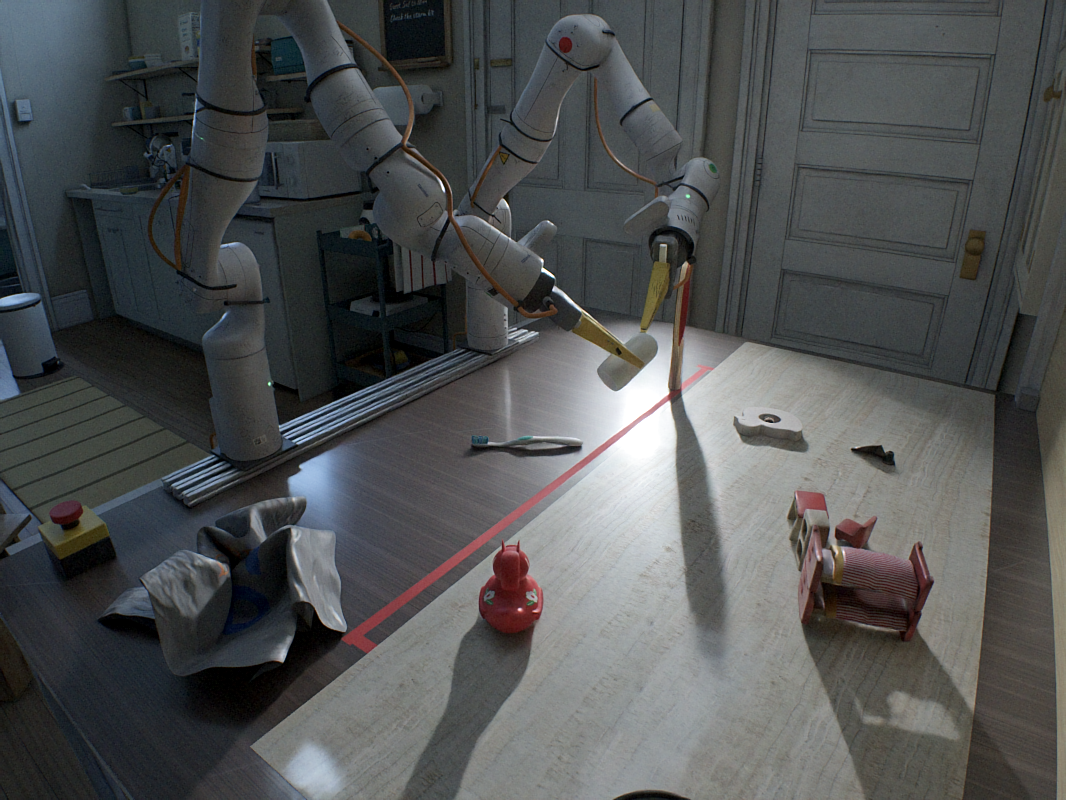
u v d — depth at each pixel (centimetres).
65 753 129.6
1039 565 77.6
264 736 57.2
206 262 84.2
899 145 178.0
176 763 54.1
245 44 67.2
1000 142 162.2
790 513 88.3
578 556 82.3
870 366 142.8
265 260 286.5
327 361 310.6
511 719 59.6
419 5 258.3
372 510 92.1
